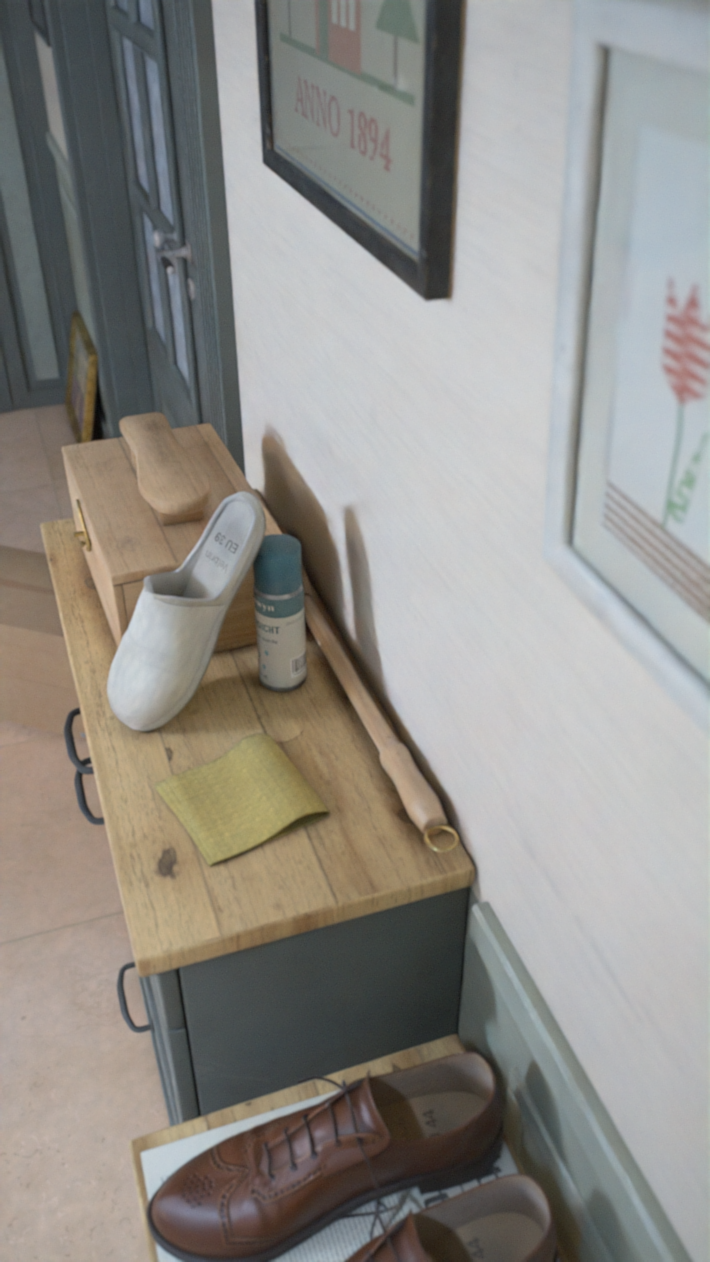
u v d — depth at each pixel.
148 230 2.956
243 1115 1.011
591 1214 0.904
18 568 2.709
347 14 0.872
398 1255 0.817
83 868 2.312
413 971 1.081
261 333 1.409
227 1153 0.930
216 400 1.657
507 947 0.956
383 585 1.117
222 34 1.304
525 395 0.731
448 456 0.882
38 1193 1.757
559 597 0.741
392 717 1.179
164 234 2.427
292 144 1.079
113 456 1.402
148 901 0.974
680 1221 0.752
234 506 1.137
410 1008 1.115
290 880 0.993
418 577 1.009
